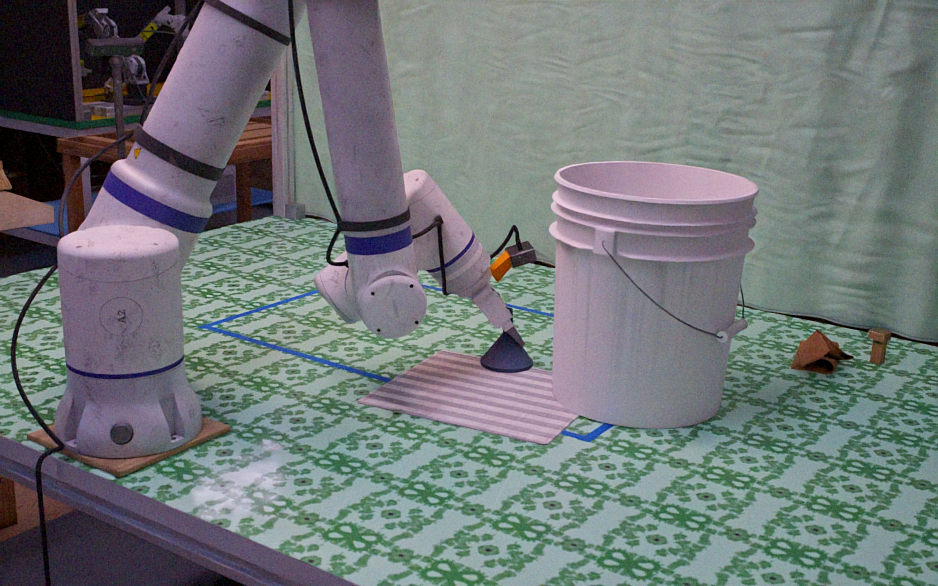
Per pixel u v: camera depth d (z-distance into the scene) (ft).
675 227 5.289
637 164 6.158
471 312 7.364
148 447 5.070
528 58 8.232
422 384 6.096
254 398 5.849
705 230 5.328
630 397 5.590
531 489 4.964
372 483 4.967
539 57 8.201
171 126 5.365
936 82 6.756
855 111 7.046
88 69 17.730
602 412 5.670
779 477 5.164
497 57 8.361
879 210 7.080
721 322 5.595
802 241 7.391
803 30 7.073
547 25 8.109
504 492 4.927
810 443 5.541
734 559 4.443
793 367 6.547
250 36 5.308
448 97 8.715
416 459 5.216
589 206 5.414
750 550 4.515
